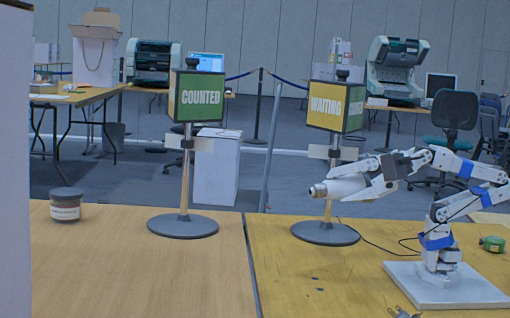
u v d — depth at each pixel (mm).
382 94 5390
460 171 829
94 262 884
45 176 4212
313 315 762
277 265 944
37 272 820
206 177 3095
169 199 3157
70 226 1051
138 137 6506
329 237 1086
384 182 849
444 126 4370
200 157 3074
